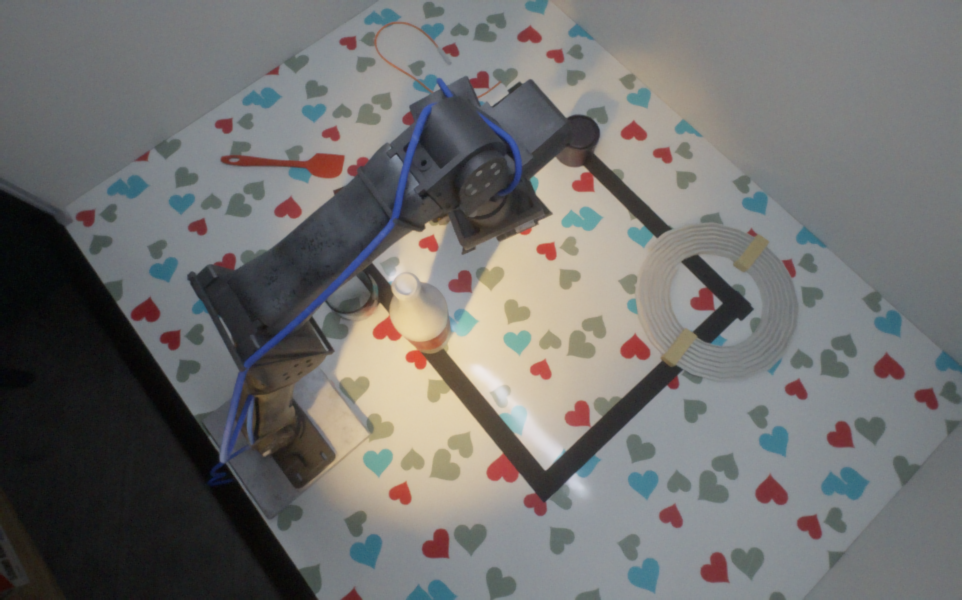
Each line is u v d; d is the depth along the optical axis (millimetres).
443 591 729
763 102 785
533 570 736
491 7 1018
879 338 829
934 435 787
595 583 731
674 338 811
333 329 836
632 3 862
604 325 837
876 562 682
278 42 939
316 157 919
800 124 760
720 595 727
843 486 767
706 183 908
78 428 1630
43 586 1247
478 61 982
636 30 894
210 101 937
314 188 907
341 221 370
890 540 696
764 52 730
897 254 774
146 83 829
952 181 642
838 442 784
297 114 950
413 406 801
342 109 953
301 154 927
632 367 817
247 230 885
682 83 890
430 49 990
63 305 1744
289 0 889
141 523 1552
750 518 755
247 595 1497
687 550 743
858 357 821
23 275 1593
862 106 670
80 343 1707
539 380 812
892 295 831
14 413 1644
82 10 690
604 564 738
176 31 797
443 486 768
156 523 1552
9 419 1639
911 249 750
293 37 953
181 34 806
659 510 758
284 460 753
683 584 731
